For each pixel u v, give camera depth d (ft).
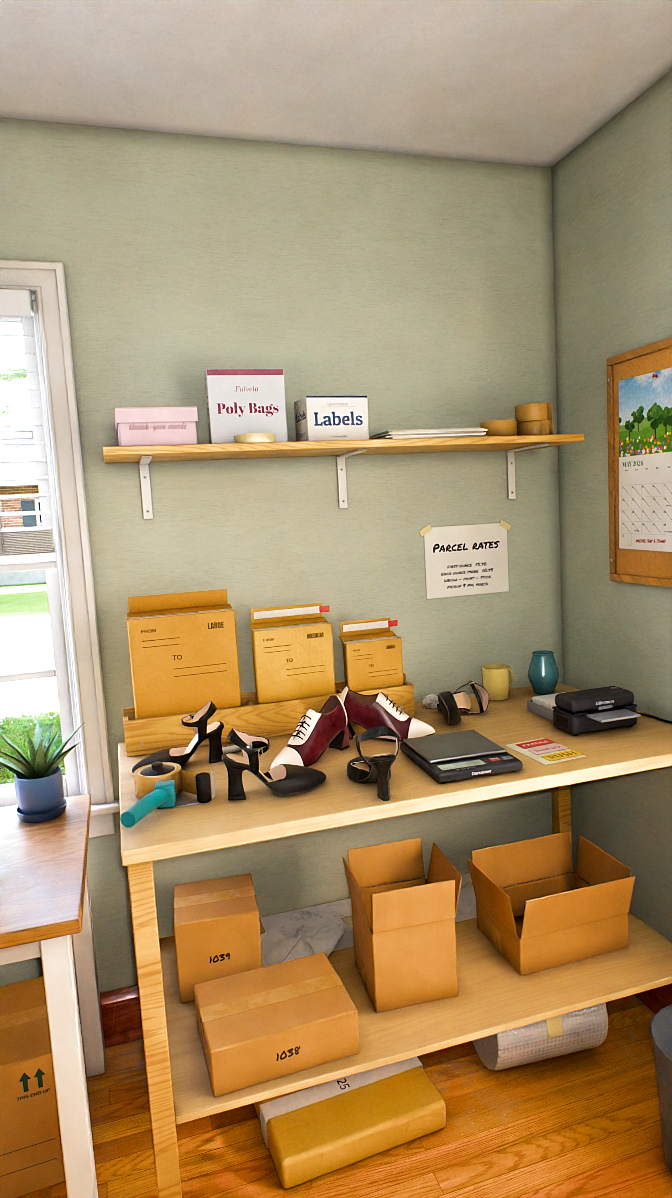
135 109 5.932
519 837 7.987
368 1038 5.289
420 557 7.350
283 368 6.781
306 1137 5.384
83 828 5.676
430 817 7.647
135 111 5.961
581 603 7.531
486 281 7.290
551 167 7.380
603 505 7.060
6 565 6.135
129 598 6.230
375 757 4.820
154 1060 4.571
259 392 6.343
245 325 6.646
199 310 6.518
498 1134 5.590
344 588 7.146
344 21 5.013
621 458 6.693
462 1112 5.811
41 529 6.194
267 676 6.436
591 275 6.936
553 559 7.798
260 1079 4.915
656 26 5.254
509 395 7.476
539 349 7.528
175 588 6.675
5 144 5.961
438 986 5.645
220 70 5.481
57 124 6.058
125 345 6.365
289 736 6.410
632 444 6.537
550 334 7.549
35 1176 5.317
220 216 6.498
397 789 5.054
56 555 6.576
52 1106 5.316
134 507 6.508
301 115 6.160
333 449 6.282
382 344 7.037
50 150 6.060
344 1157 5.353
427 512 7.329
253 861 7.126
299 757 5.564
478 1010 5.517
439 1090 6.043
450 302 7.200
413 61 5.504
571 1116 5.715
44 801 5.843
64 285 6.127
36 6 4.703
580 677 7.658
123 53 5.220
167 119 6.106
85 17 4.829
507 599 7.680
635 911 7.129
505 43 5.351
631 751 5.546
